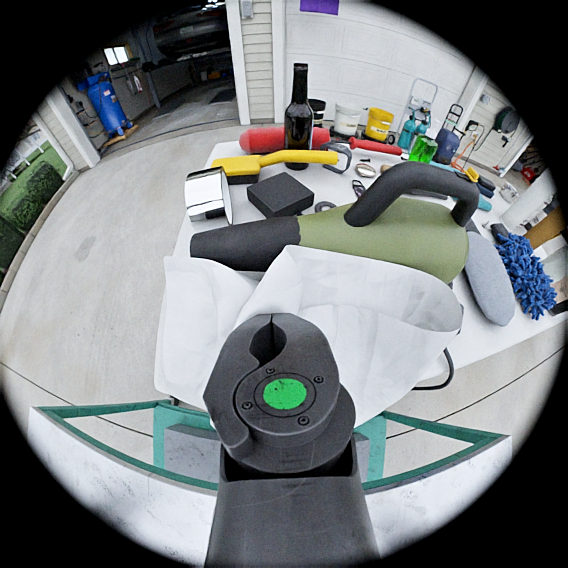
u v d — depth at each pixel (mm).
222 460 62
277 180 321
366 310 185
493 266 231
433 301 168
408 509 120
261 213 327
